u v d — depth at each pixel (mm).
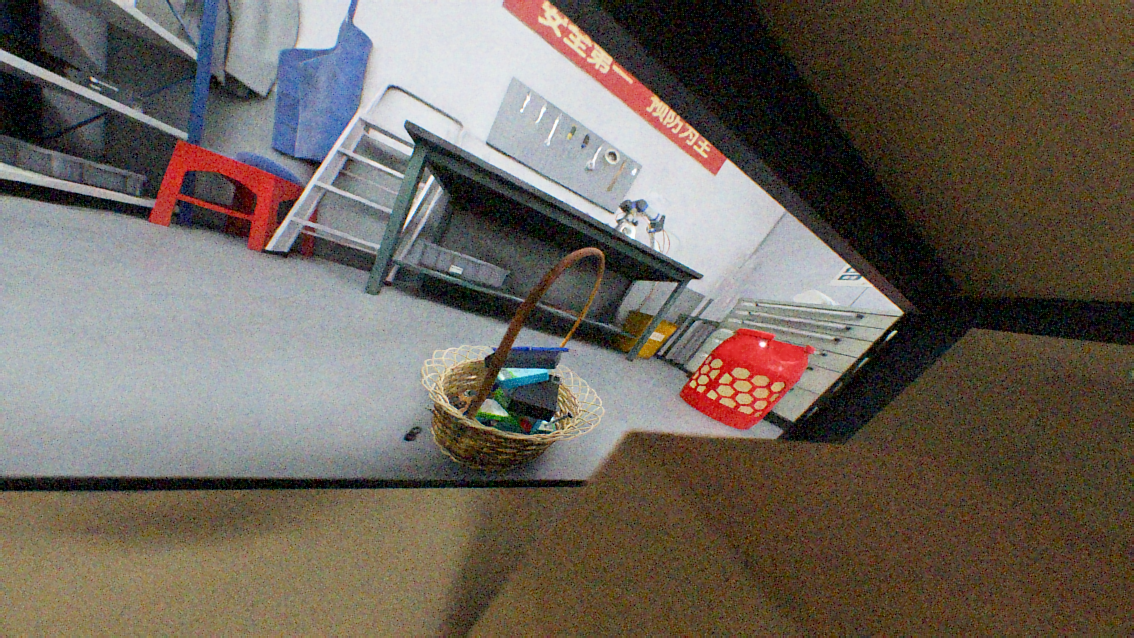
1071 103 86
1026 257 159
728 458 53
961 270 193
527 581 59
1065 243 140
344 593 102
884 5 79
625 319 2060
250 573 99
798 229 1873
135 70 934
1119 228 122
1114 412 192
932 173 126
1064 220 127
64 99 869
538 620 51
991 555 51
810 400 987
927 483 93
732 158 125
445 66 1151
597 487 52
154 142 1017
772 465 58
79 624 77
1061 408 210
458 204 1341
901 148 120
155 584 88
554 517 170
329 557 111
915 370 240
